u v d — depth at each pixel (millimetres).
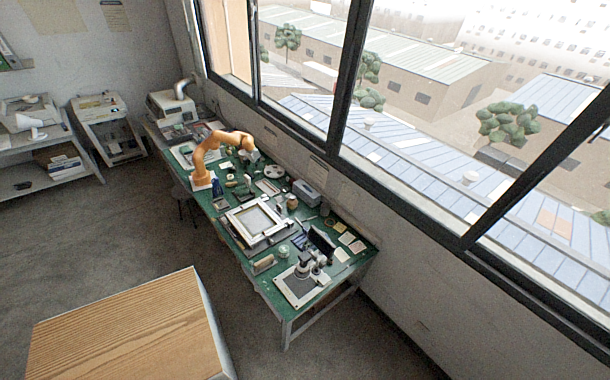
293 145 1987
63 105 2818
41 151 2700
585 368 987
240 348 1840
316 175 1915
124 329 1208
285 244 1673
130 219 2627
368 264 1794
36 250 2282
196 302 1331
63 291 2034
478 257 1201
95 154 3337
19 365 1654
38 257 2234
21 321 1848
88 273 2164
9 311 1890
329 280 1453
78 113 2586
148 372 1091
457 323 1436
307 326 1836
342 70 1300
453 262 1277
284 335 1531
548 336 1051
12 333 1786
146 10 2760
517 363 1231
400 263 1602
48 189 2850
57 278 2109
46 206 2667
